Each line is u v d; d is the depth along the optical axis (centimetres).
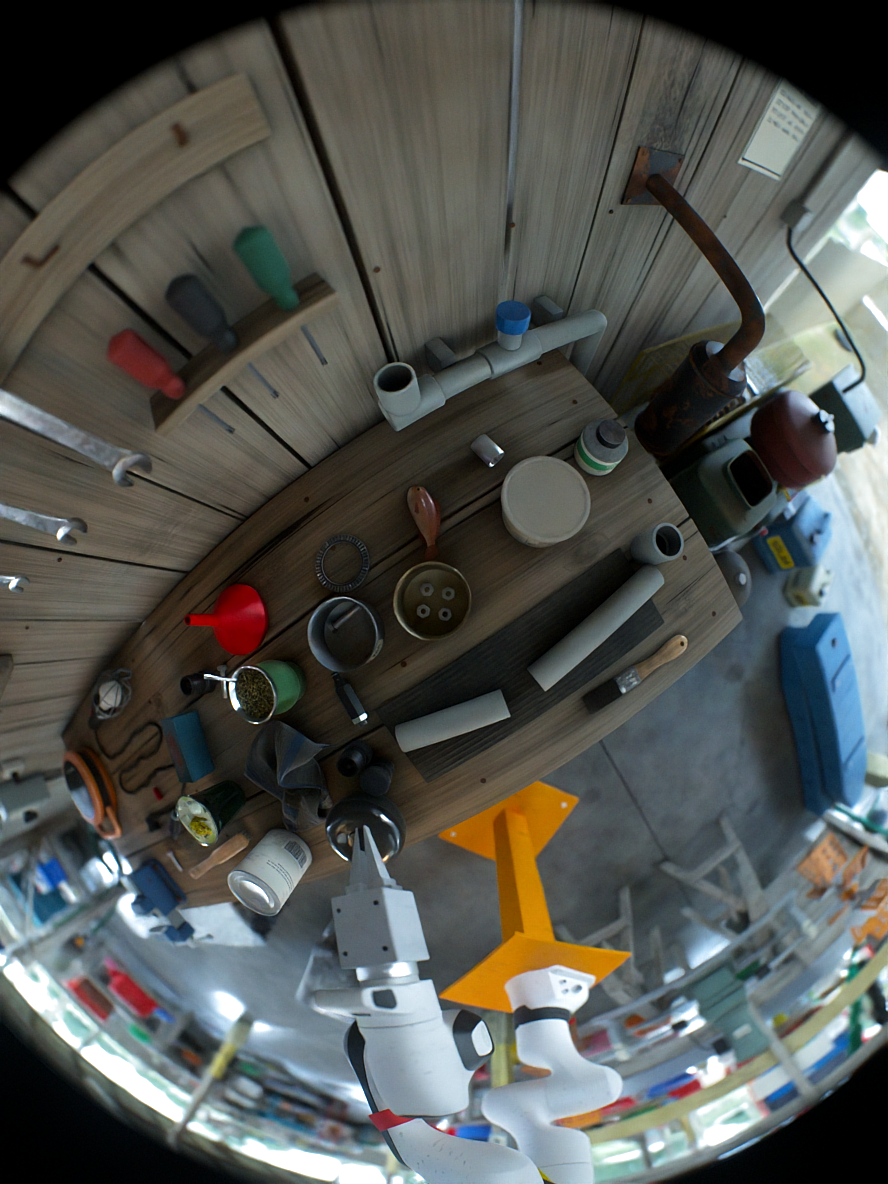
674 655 48.2
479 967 49.6
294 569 52.9
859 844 76.5
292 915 134.9
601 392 92.1
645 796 130.4
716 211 23.4
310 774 47.8
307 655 52.2
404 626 46.2
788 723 127.1
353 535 52.6
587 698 48.9
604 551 50.8
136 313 14.0
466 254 28.2
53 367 10.9
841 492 129.1
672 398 46.7
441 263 28.4
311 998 97.9
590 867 129.9
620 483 51.0
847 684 92.6
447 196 19.1
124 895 116.8
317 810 47.2
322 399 41.1
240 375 28.9
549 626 50.3
